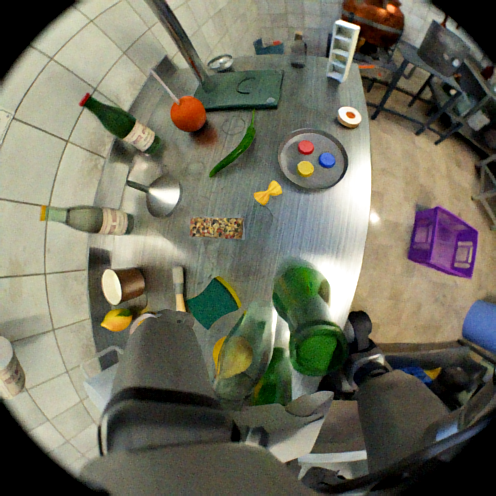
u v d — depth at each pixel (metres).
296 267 0.270
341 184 0.258
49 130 0.125
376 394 0.180
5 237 0.085
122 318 0.302
